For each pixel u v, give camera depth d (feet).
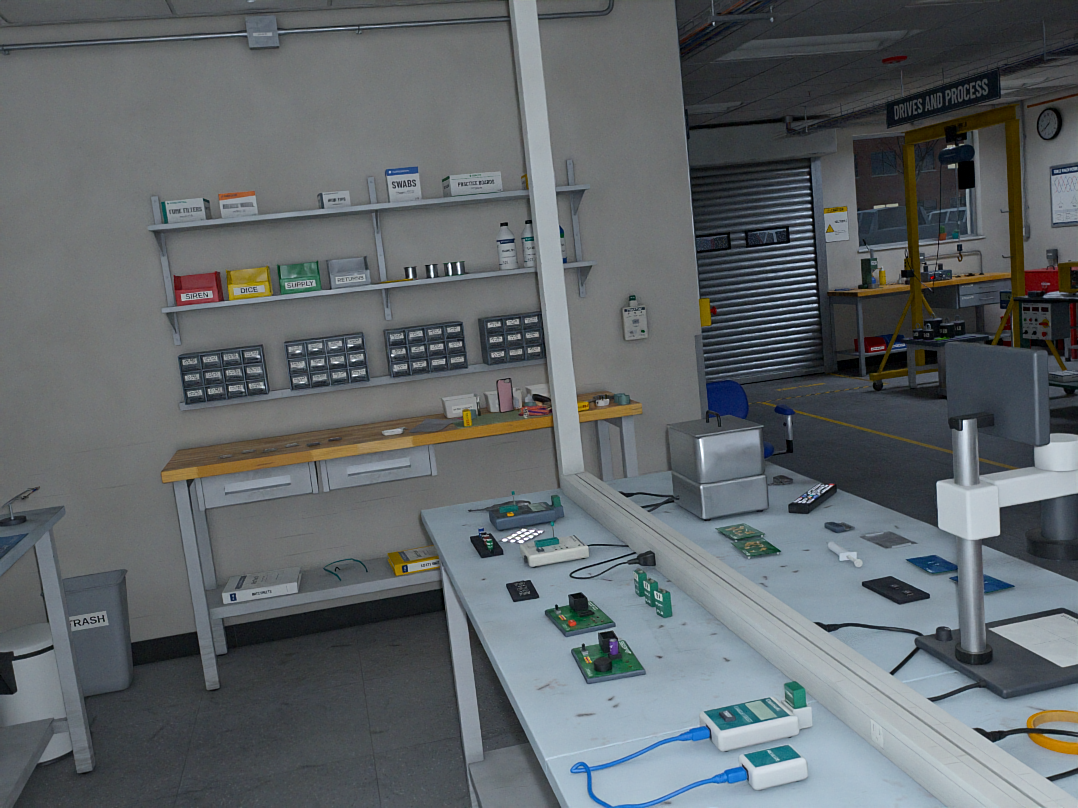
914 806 3.568
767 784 3.752
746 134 32.164
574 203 14.514
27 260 13.097
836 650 4.572
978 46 22.481
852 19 18.018
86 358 13.397
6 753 10.113
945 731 3.751
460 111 14.105
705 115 29.582
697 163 31.924
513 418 13.308
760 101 27.782
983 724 4.084
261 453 12.733
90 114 13.059
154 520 13.836
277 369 13.964
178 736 11.584
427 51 13.909
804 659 4.513
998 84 21.079
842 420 26.043
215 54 13.309
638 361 15.125
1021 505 16.966
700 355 15.330
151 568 13.902
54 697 11.237
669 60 14.686
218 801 10.004
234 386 13.352
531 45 8.348
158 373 13.621
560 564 6.811
